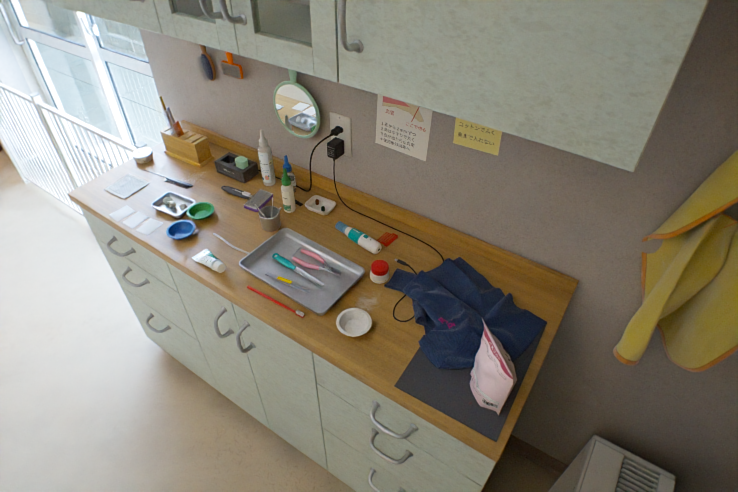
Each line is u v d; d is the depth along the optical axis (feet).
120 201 4.478
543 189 3.306
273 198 4.515
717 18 2.185
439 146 3.614
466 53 2.022
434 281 3.628
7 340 6.539
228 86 4.663
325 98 4.008
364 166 4.211
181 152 4.964
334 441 4.304
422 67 2.185
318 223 4.237
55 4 3.773
